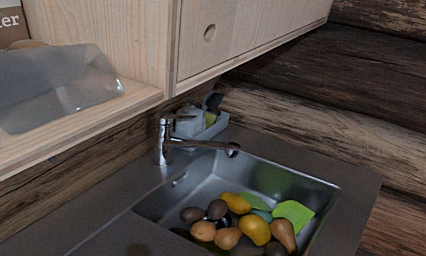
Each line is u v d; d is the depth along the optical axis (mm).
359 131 1014
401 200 1067
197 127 1017
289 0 565
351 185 959
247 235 928
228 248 893
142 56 372
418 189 997
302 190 1022
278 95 1122
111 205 821
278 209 1010
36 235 728
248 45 514
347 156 1062
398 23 803
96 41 397
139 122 926
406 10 765
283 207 1004
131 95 363
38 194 729
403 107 880
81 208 805
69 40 421
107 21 370
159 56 359
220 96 976
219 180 1174
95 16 375
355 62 885
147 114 937
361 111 985
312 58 939
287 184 1040
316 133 1078
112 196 848
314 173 995
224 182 1167
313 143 1103
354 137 1018
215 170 1176
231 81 1188
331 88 955
